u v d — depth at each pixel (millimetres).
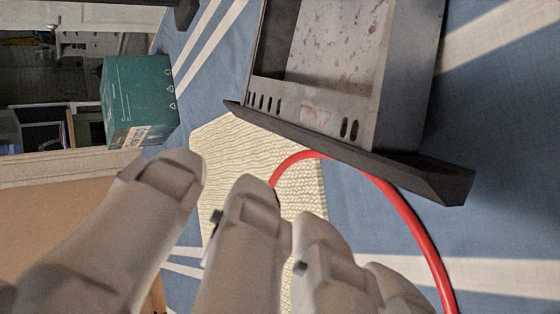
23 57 6405
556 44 130
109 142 582
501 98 149
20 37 5812
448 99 170
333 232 98
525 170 144
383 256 217
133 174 70
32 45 6036
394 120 156
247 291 57
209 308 52
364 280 81
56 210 1328
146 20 2630
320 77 227
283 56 256
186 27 466
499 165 153
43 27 2456
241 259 64
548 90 134
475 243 166
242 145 358
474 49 156
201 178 89
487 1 149
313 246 85
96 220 55
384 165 145
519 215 148
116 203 60
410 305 85
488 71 152
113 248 50
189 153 99
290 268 305
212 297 54
